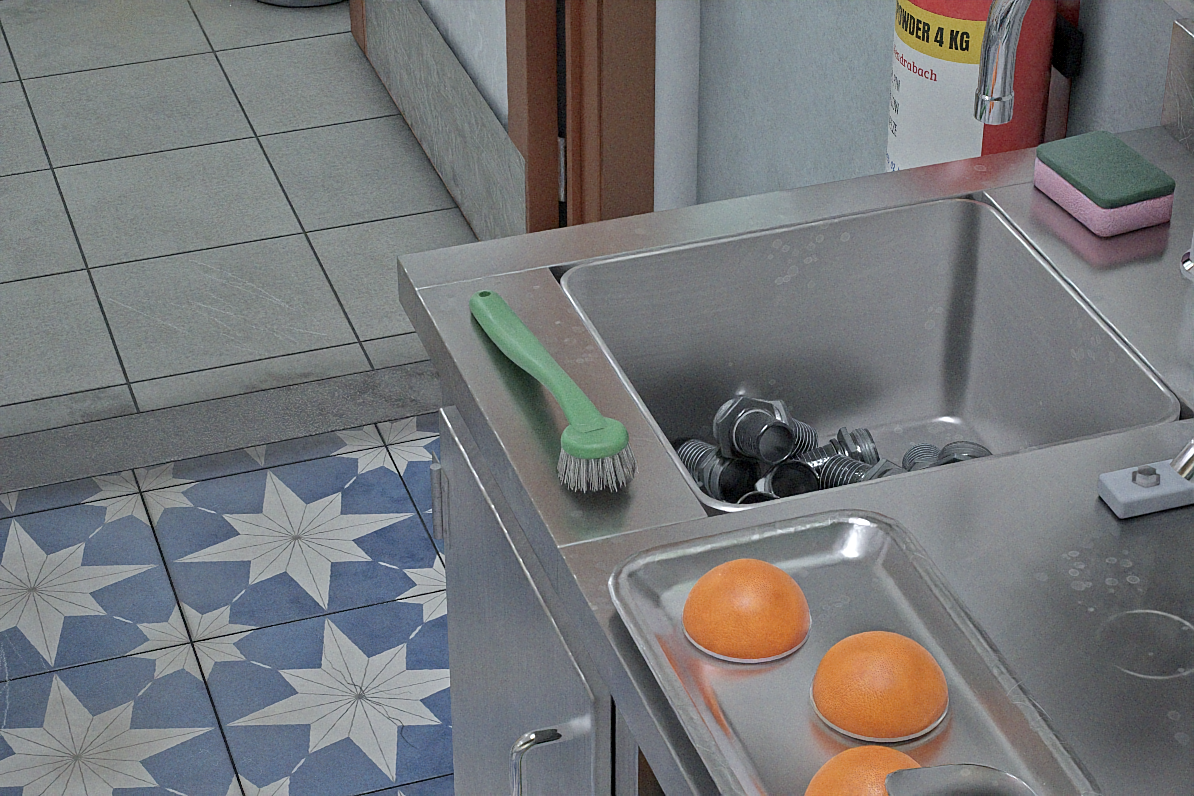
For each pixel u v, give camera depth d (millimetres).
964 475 1660
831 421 2031
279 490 3134
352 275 3550
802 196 1961
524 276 1865
